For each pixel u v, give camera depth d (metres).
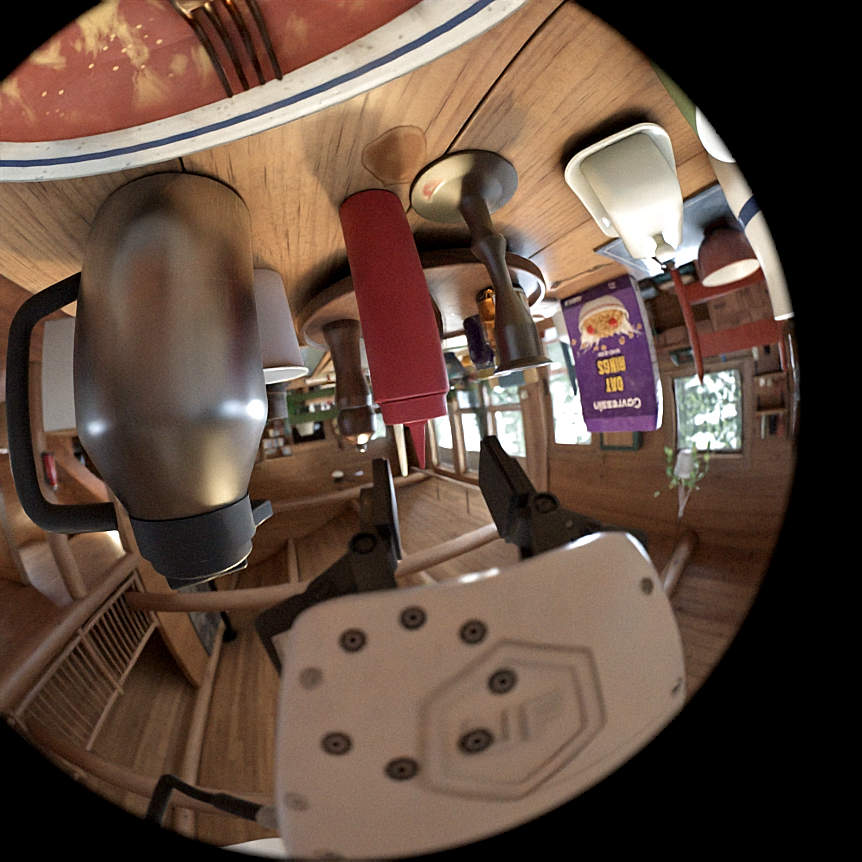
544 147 0.112
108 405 0.103
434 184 0.165
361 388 0.386
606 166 0.090
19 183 0.053
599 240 0.226
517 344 0.159
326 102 0.082
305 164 0.144
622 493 2.256
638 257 0.151
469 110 0.096
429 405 0.175
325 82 0.071
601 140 0.073
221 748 1.583
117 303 0.105
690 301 0.321
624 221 0.107
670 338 1.259
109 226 0.107
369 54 0.056
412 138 0.126
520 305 0.161
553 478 3.518
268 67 0.055
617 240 0.207
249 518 0.164
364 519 0.107
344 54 0.056
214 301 0.133
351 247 0.190
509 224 0.226
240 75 0.053
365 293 0.185
